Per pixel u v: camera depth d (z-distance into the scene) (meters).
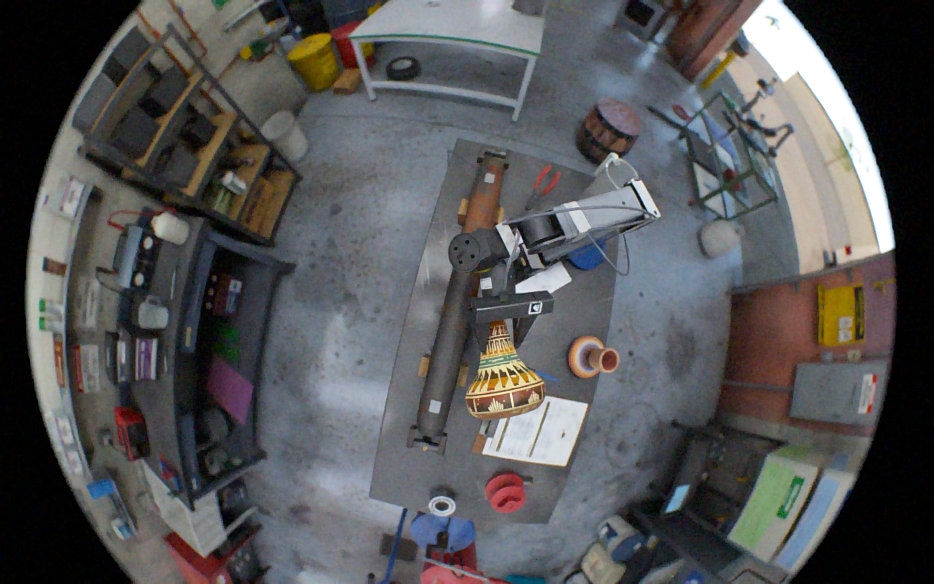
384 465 0.681
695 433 1.299
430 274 0.755
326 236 1.676
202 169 0.824
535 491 0.683
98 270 0.367
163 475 0.490
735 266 1.800
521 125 1.844
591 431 1.575
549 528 1.464
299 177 1.688
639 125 1.408
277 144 1.456
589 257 0.719
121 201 0.494
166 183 0.606
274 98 1.432
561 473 0.693
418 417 0.610
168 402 0.642
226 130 0.855
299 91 1.670
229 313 1.296
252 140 1.381
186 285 0.731
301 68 1.490
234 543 0.937
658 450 1.560
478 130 1.820
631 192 0.388
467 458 0.694
